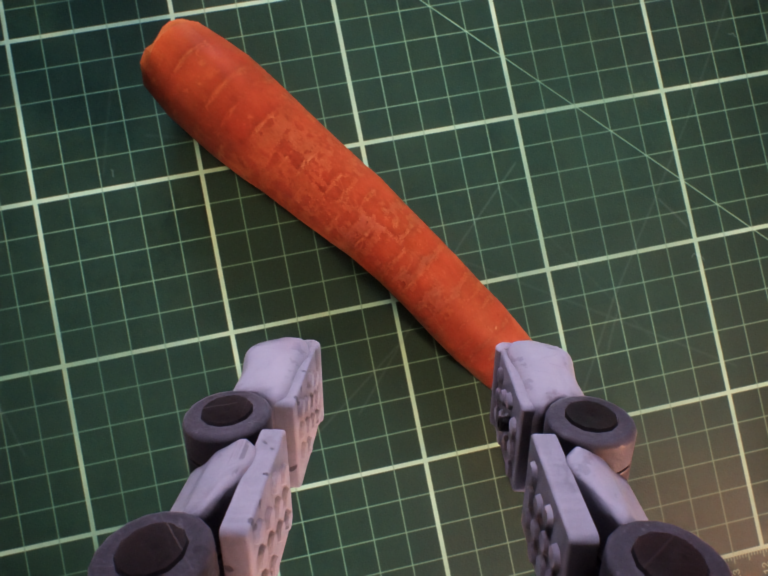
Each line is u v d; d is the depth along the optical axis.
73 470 0.170
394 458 0.176
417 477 0.176
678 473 0.182
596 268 0.184
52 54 0.175
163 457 0.171
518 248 0.182
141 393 0.172
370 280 0.178
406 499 0.176
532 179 0.184
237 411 0.085
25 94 0.174
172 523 0.066
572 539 0.065
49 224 0.173
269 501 0.075
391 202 0.160
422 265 0.158
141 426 0.172
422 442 0.177
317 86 0.181
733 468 0.183
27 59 0.175
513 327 0.164
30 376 0.170
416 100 0.182
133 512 0.170
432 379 0.178
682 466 0.182
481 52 0.185
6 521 0.168
